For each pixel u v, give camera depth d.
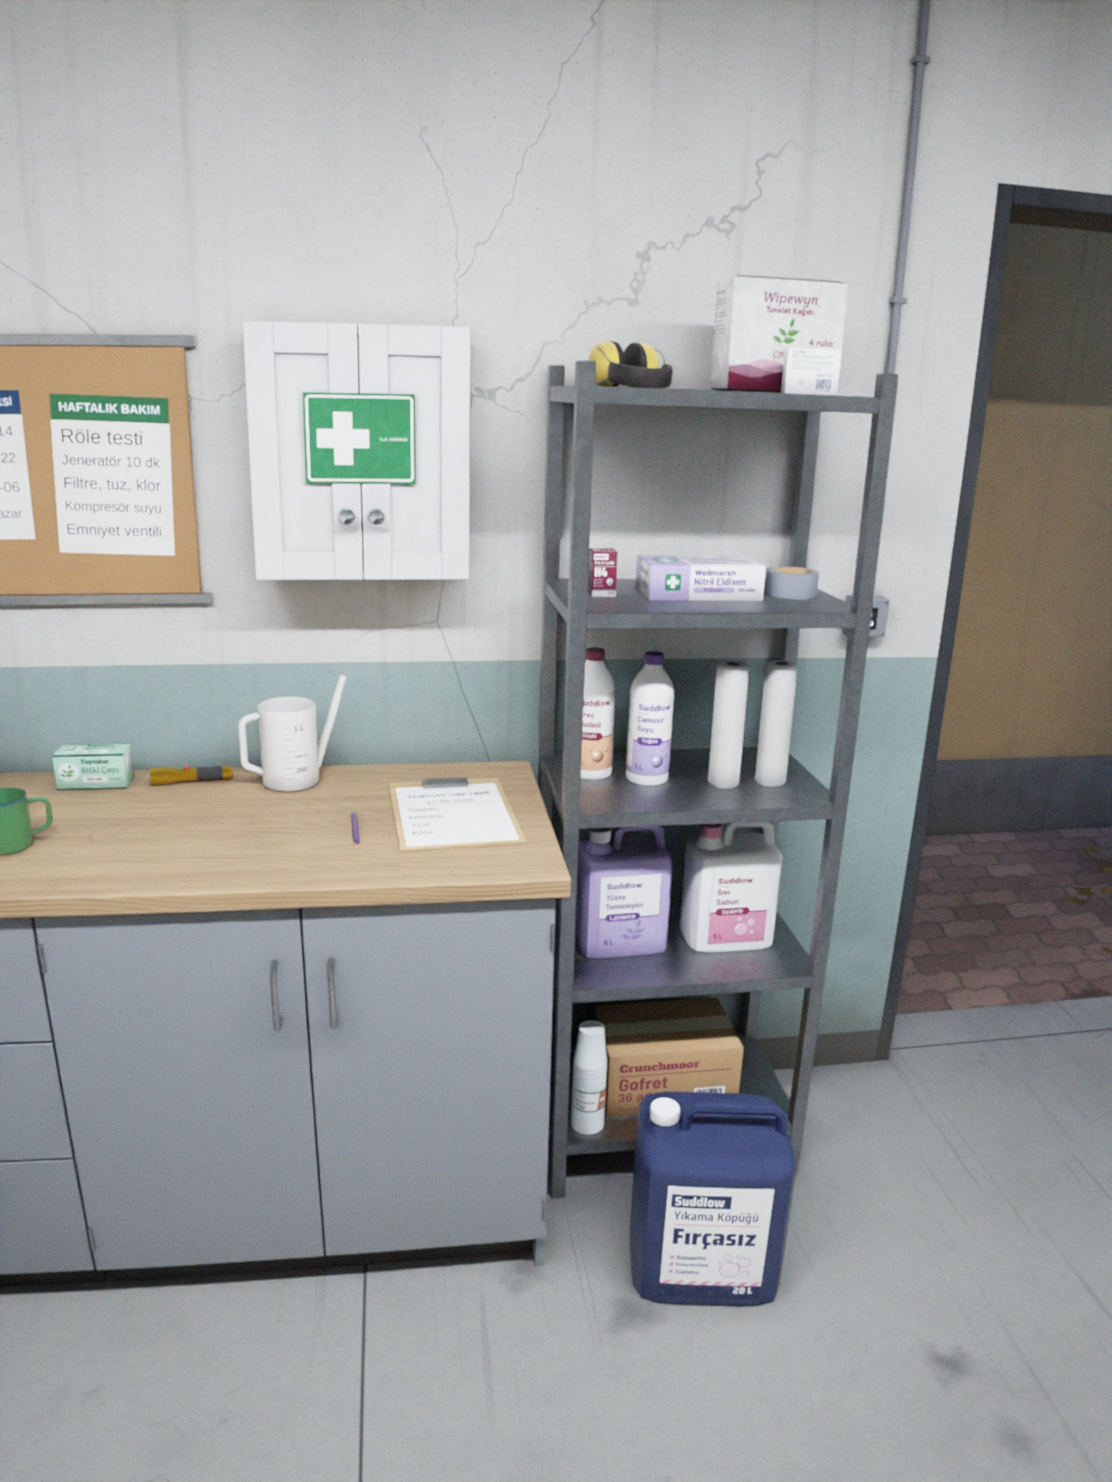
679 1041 2.244
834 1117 2.458
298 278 1.891
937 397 2.138
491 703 2.210
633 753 2.052
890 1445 1.648
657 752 2.038
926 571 2.258
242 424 1.959
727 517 2.155
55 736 2.096
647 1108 1.990
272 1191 1.836
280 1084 1.767
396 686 2.168
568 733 1.851
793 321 1.798
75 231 1.810
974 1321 1.889
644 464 2.095
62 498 1.939
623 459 2.086
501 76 1.831
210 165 1.809
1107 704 4.048
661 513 2.133
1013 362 3.553
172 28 1.729
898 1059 2.683
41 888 1.607
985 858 3.903
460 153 1.863
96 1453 1.590
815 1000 2.118
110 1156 1.765
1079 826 4.200
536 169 1.890
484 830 1.866
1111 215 2.072
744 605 1.900
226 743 2.153
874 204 1.995
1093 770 4.123
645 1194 1.868
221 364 1.919
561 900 1.958
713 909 2.145
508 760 2.257
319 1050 1.756
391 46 1.789
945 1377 1.773
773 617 1.840
